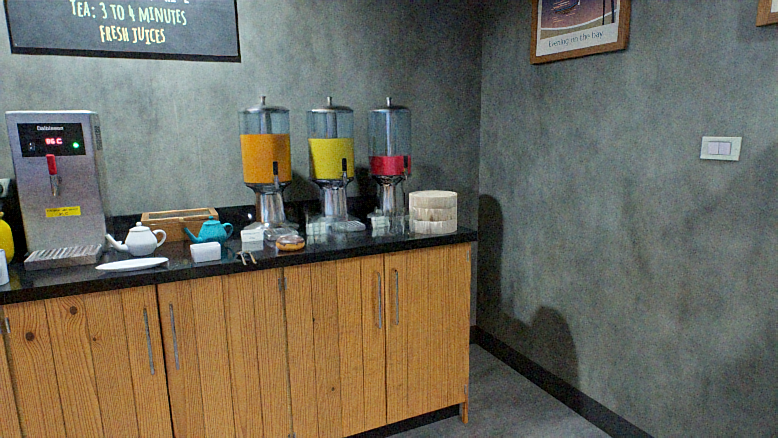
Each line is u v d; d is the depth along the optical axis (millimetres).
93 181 1691
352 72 2364
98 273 1497
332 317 1822
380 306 1854
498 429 2155
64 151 1638
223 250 1752
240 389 1718
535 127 2333
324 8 2254
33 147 1595
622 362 2003
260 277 1678
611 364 2055
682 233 1713
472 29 2604
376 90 2433
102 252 1748
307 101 2296
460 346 2109
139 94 1998
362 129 2438
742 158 1512
